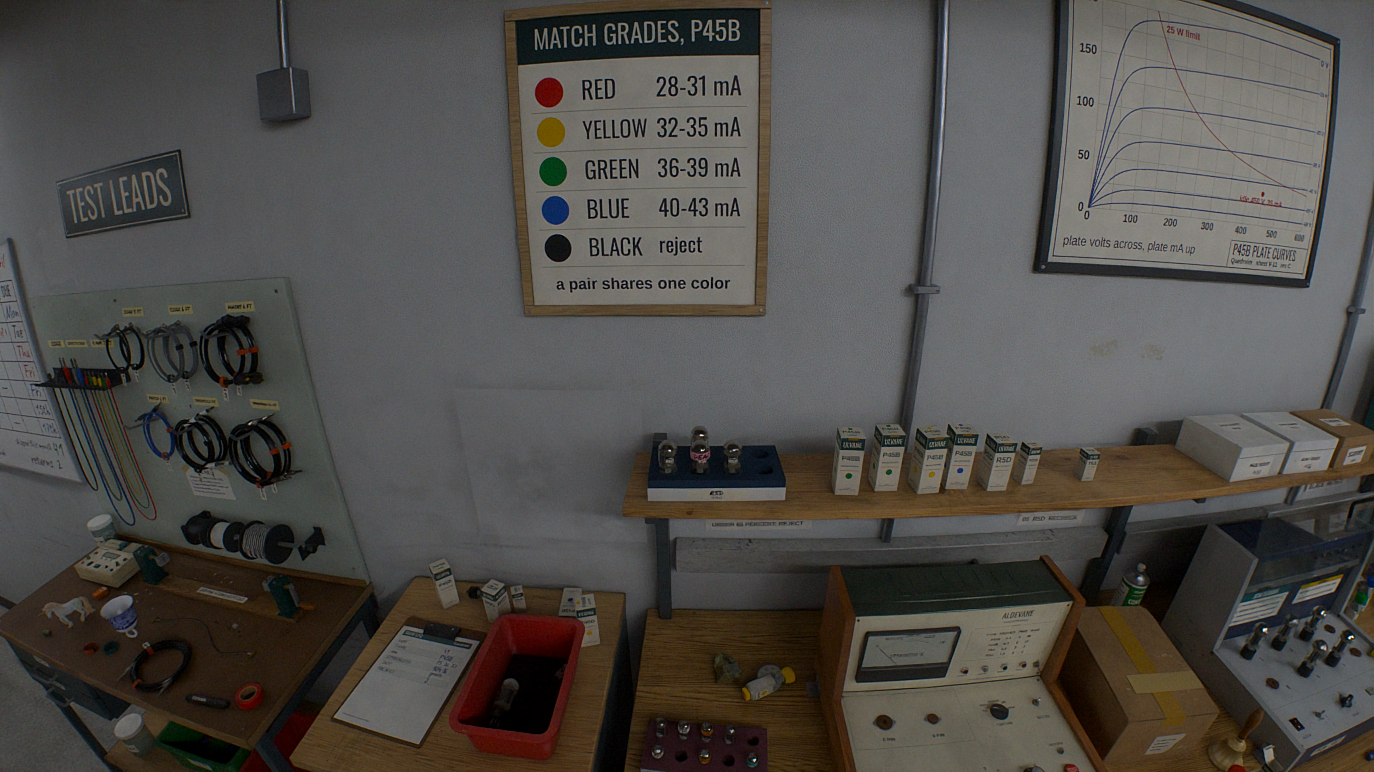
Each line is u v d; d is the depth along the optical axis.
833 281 1.010
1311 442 0.811
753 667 1.104
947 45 0.831
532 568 1.287
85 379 1.120
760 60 0.870
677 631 1.214
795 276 1.011
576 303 1.040
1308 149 0.814
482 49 0.899
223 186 1.003
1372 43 0.707
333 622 1.181
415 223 1.015
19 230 1.061
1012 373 1.049
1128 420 1.069
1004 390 1.062
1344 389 1.000
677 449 1.017
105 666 0.901
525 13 0.860
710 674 1.089
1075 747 0.749
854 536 1.202
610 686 1.067
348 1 0.871
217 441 1.204
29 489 1.416
